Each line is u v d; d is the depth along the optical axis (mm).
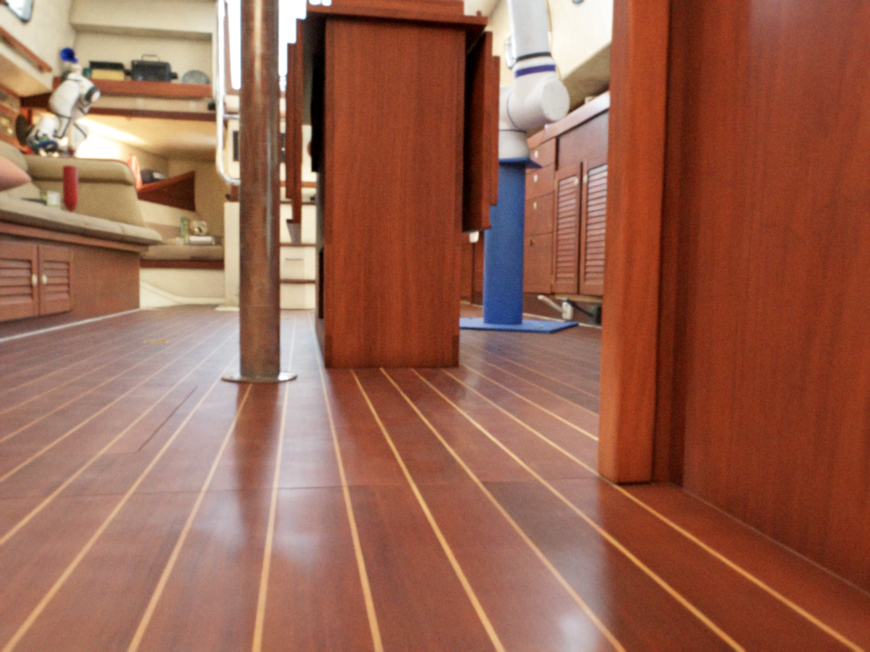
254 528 565
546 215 3556
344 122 1509
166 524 571
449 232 1563
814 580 482
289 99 1497
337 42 1495
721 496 625
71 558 500
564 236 3328
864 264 467
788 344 539
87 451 798
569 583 472
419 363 1571
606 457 709
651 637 402
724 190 622
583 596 453
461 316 3611
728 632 409
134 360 1622
